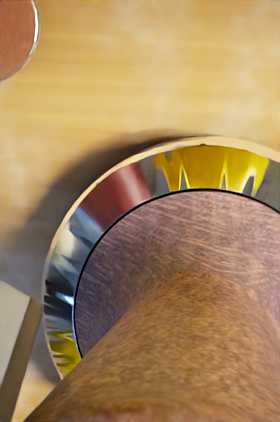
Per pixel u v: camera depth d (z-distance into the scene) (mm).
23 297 78
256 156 135
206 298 103
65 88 147
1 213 153
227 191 134
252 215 131
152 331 86
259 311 111
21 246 154
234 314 99
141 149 148
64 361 145
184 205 132
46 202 152
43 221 152
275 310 121
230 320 95
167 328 87
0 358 66
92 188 140
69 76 147
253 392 71
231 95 144
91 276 136
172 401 63
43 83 148
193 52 143
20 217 153
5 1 126
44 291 144
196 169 134
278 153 141
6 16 125
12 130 150
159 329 86
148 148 144
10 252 154
